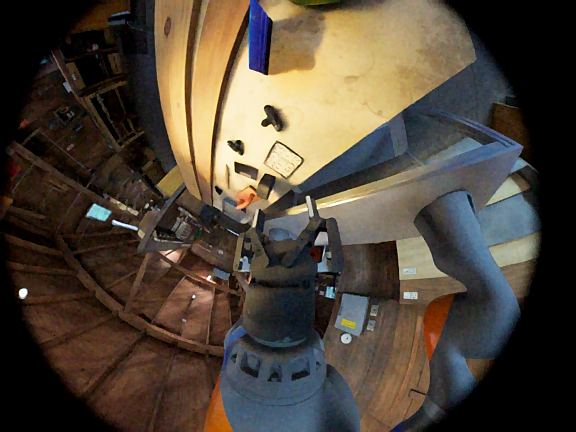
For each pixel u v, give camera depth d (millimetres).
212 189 560
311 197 1525
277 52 64
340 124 141
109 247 956
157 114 831
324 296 4079
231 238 6371
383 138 387
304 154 231
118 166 1044
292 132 195
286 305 60
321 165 237
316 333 58
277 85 118
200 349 778
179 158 376
